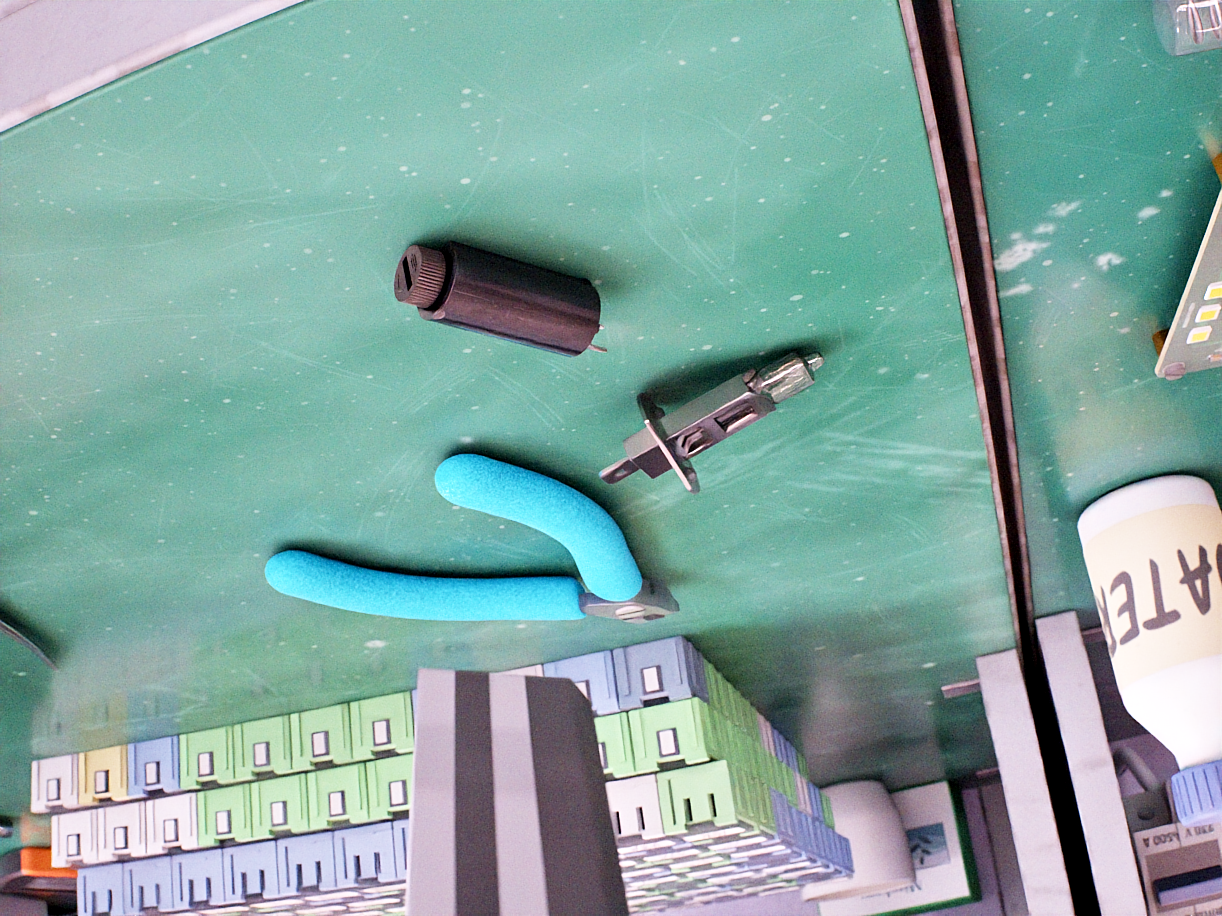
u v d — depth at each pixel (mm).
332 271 224
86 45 177
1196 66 213
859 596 425
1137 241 264
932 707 591
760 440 308
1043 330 296
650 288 242
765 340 265
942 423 312
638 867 515
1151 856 480
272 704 456
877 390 292
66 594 341
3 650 375
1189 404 344
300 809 460
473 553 349
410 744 451
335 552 337
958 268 251
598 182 211
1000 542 396
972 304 368
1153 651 371
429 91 185
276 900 493
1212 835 475
